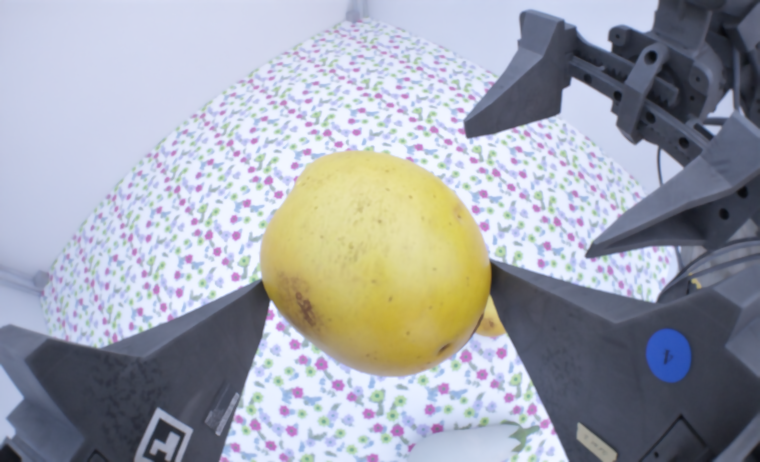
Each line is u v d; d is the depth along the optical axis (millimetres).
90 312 369
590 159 475
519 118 126
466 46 564
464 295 70
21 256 320
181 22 376
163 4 322
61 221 391
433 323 67
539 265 395
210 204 449
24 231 312
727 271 1143
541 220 424
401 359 69
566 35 102
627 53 88
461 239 74
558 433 52
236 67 550
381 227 70
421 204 74
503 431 270
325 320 69
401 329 66
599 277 381
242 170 474
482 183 453
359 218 71
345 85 553
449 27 552
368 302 66
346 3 628
